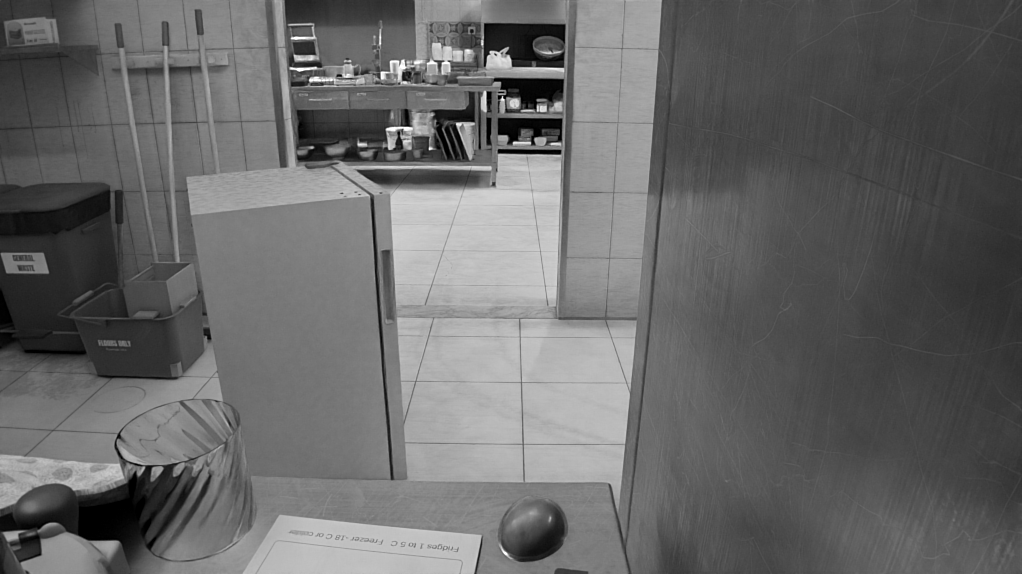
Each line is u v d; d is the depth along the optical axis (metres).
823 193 0.212
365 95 5.364
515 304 3.110
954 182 0.145
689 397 0.374
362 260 1.541
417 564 0.402
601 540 0.433
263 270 1.433
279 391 1.546
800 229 0.230
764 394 0.262
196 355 2.474
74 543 0.146
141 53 2.510
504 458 1.944
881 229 0.177
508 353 2.615
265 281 1.444
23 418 2.059
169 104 2.510
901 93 0.166
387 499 0.471
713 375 0.330
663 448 0.435
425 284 3.354
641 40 2.514
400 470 1.796
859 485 0.186
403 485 0.486
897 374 0.168
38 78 2.535
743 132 0.289
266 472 1.598
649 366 0.484
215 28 2.482
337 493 0.475
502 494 0.479
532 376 2.435
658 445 0.450
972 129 0.138
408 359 2.552
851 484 0.190
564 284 2.888
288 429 1.590
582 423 2.132
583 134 2.649
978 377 0.136
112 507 0.448
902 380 0.166
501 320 2.928
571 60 2.540
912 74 0.160
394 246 3.979
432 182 5.850
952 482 0.143
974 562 0.133
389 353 1.659
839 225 0.202
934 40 0.150
